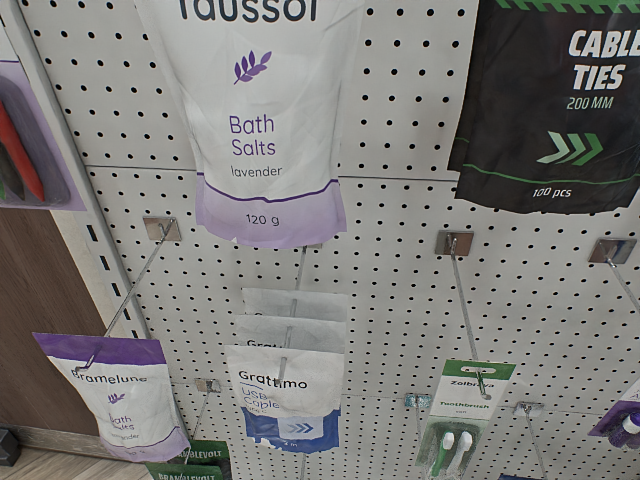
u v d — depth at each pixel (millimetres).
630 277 568
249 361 444
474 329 653
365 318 657
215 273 623
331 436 518
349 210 537
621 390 713
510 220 528
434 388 753
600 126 250
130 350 448
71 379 483
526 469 898
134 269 631
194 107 264
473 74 292
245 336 481
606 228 525
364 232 557
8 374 1397
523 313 624
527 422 761
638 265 555
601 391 719
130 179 535
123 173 530
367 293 624
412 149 481
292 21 233
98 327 1170
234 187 282
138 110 478
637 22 225
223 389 807
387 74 433
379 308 641
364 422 839
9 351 1310
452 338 669
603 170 268
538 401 751
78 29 431
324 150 281
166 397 497
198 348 736
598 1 220
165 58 261
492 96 259
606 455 839
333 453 925
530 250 554
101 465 1694
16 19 422
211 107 258
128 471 1676
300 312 504
